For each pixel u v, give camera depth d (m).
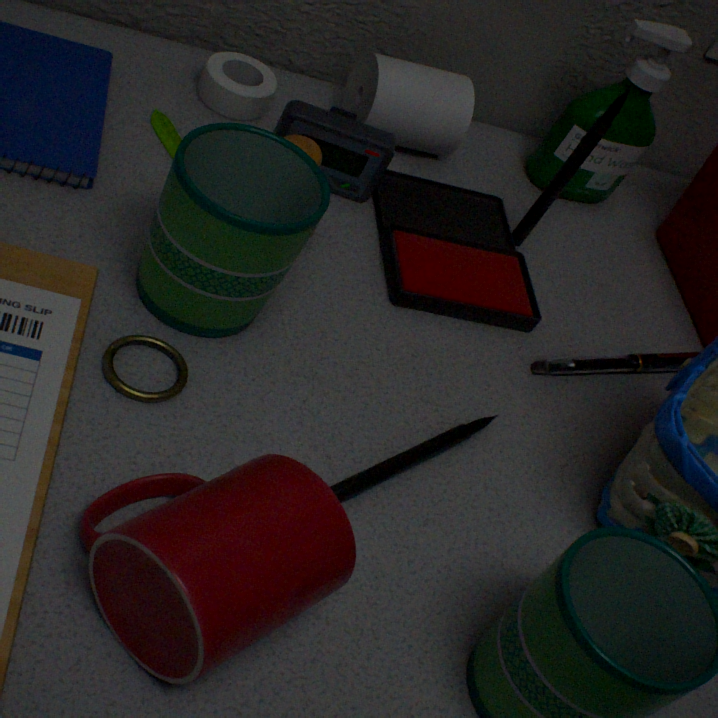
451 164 0.928
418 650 0.610
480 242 0.868
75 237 0.716
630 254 0.941
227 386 0.682
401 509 0.670
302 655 0.582
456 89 0.881
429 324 0.788
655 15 0.923
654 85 0.880
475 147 0.959
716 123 1.020
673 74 0.972
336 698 0.573
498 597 0.654
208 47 0.912
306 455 0.670
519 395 0.775
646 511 0.670
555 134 0.926
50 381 0.631
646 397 0.825
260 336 0.720
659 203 1.013
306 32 0.909
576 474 0.745
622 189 1.004
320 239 0.804
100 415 0.633
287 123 0.799
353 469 0.677
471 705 0.600
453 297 0.795
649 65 0.877
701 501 0.630
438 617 0.629
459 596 0.644
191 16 0.888
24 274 0.676
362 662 0.593
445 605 0.637
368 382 0.729
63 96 0.782
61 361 0.643
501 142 0.980
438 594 0.640
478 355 0.786
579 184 0.943
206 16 0.889
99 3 0.872
